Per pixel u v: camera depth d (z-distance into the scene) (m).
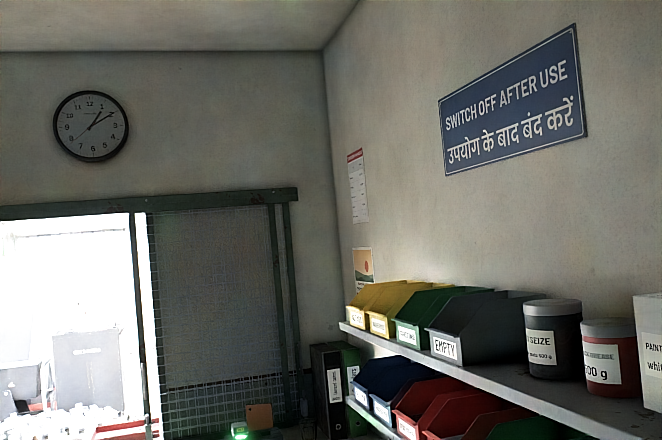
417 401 1.629
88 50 2.573
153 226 2.607
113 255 11.541
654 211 0.998
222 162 2.709
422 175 1.874
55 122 2.493
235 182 2.720
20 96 2.506
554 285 1.274
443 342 1.292
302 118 2.818
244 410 2.674
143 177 2.617
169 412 2.555
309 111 2.829
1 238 10.405
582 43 1.134
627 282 1.070
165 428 2.560
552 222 1.264
